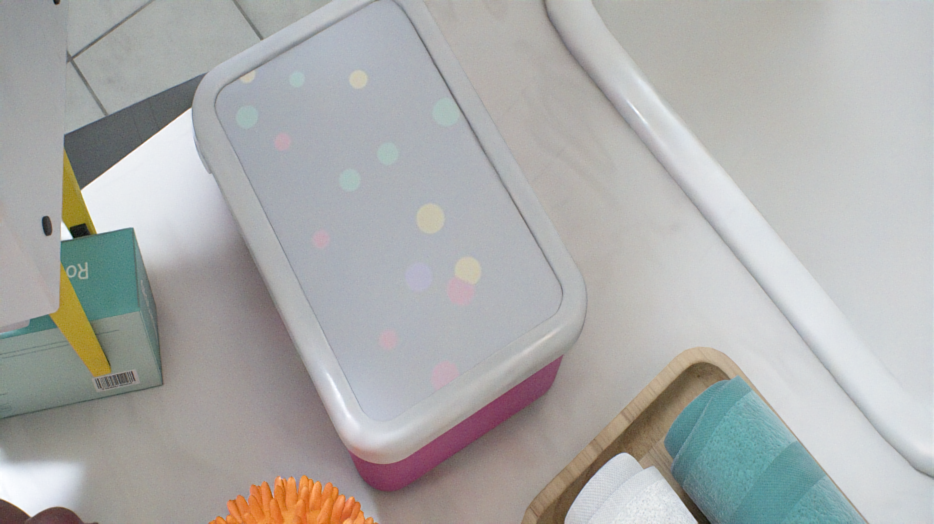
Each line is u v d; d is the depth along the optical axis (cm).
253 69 67.6
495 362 61.5
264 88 67.1
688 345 68.7
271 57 67.7
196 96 66.7
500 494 65.6
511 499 65.5
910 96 91.1
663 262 70.5
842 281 85.7
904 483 66.1
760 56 91.7
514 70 74.8
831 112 90.5
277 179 65.1
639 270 70.3
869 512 65.5
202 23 181.0
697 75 90.6
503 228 64.3
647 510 59.5
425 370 61.5
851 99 90.9
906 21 93.4
